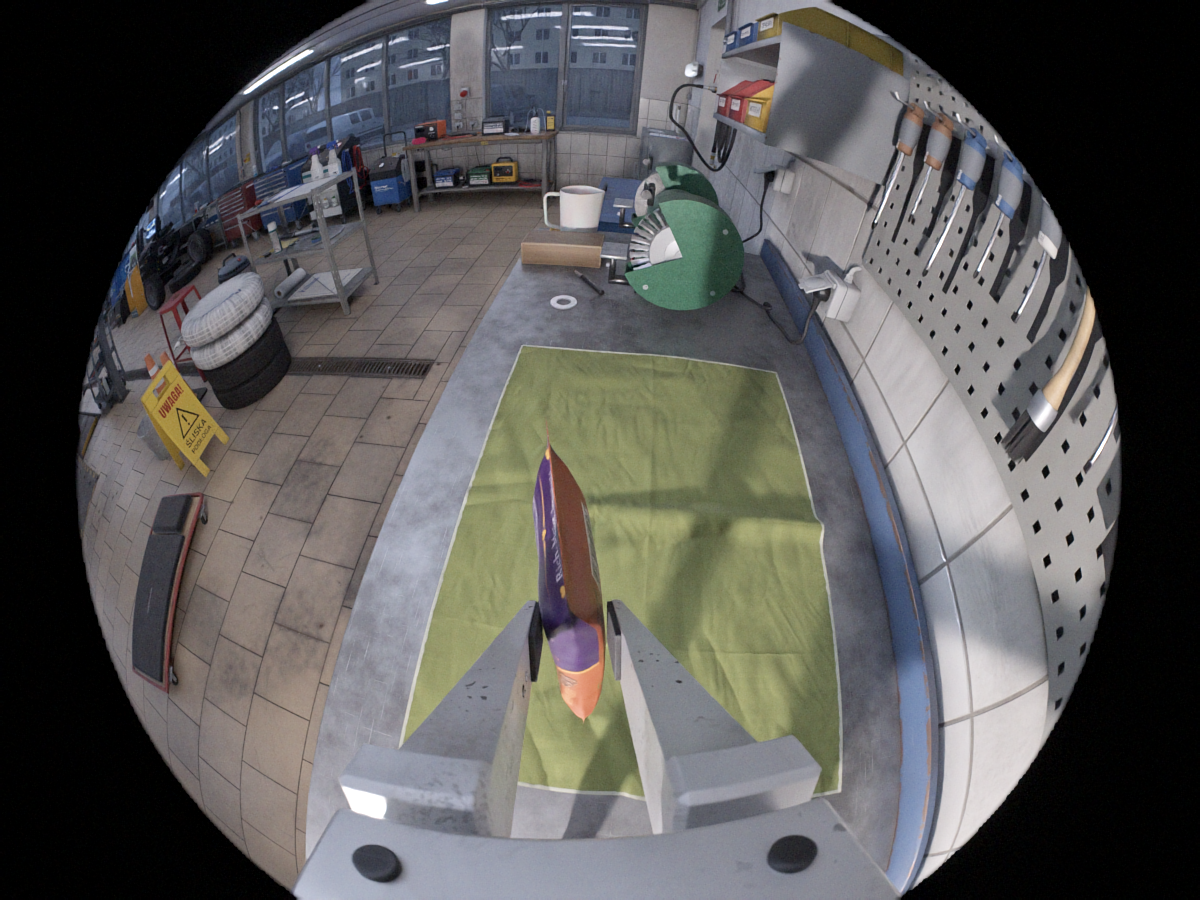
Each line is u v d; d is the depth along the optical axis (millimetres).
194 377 2009
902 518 504
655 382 698
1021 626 242
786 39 316
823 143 453
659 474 578
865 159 451
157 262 3016
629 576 485
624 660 116
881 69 292
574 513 152
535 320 802
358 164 3426
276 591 1247
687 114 3175
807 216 849
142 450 1577
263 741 890
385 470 1630
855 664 418
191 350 1466
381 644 409
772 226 1104
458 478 557
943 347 403
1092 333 129
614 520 526
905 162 402
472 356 722
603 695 398
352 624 418
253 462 1603
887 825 276
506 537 506
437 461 573
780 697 397
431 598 451
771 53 491
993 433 315
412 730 355
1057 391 189
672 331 805
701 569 495
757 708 390
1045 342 219
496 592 462
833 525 543
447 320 2326
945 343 398
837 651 429
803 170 838
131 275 2384
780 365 766
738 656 426
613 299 870
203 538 1319
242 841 528
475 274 2712
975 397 346
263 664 1066
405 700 374
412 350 2137
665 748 62
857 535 534
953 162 288
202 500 1349
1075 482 184
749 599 470
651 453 600
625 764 352
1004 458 296
